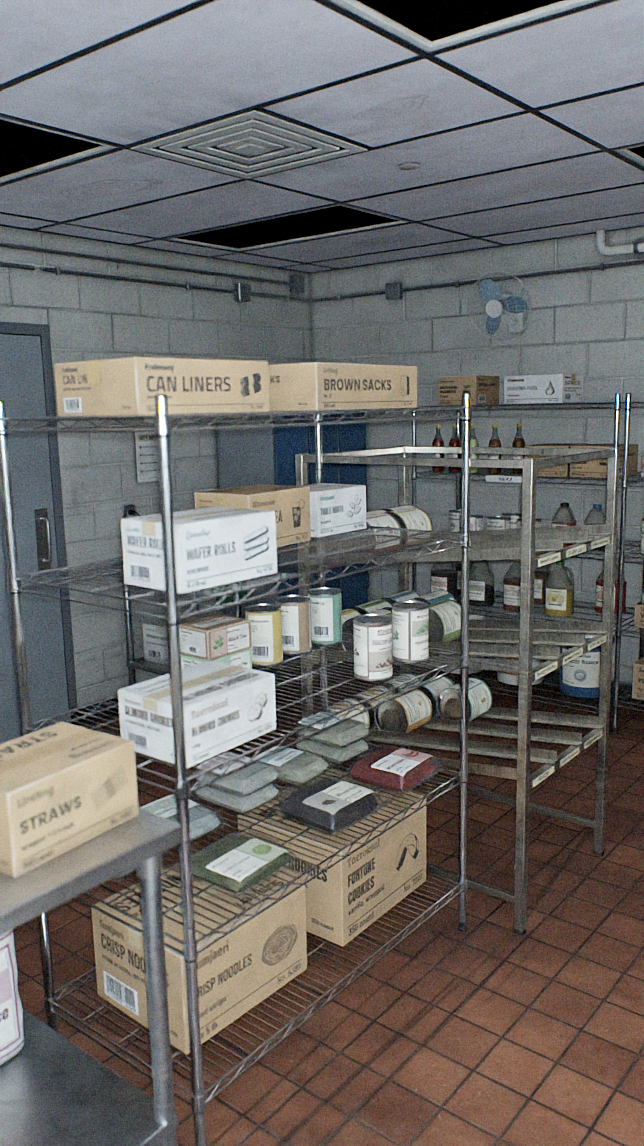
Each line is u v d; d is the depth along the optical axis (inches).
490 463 108.44
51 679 190.62
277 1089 90.80
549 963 110.16
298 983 107.41
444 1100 88.87
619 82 101.98
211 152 125.69
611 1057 94.18
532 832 143.75
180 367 77.97
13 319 175.68
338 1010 102.46
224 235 188.78
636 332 190.93
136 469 202.88
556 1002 102.98
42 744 70.95
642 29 87.44
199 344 213.82
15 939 117.69
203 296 213.29
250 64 94.16
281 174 138.66
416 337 224.69
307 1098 89.53
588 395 199.57
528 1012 101.40
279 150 126.47
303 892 96.61
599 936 115.47
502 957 111.56
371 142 122.88
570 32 87.78
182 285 206.94
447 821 148.19
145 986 88.60
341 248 205.51
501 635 131.02
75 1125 74.61
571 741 126.52
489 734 133.79
